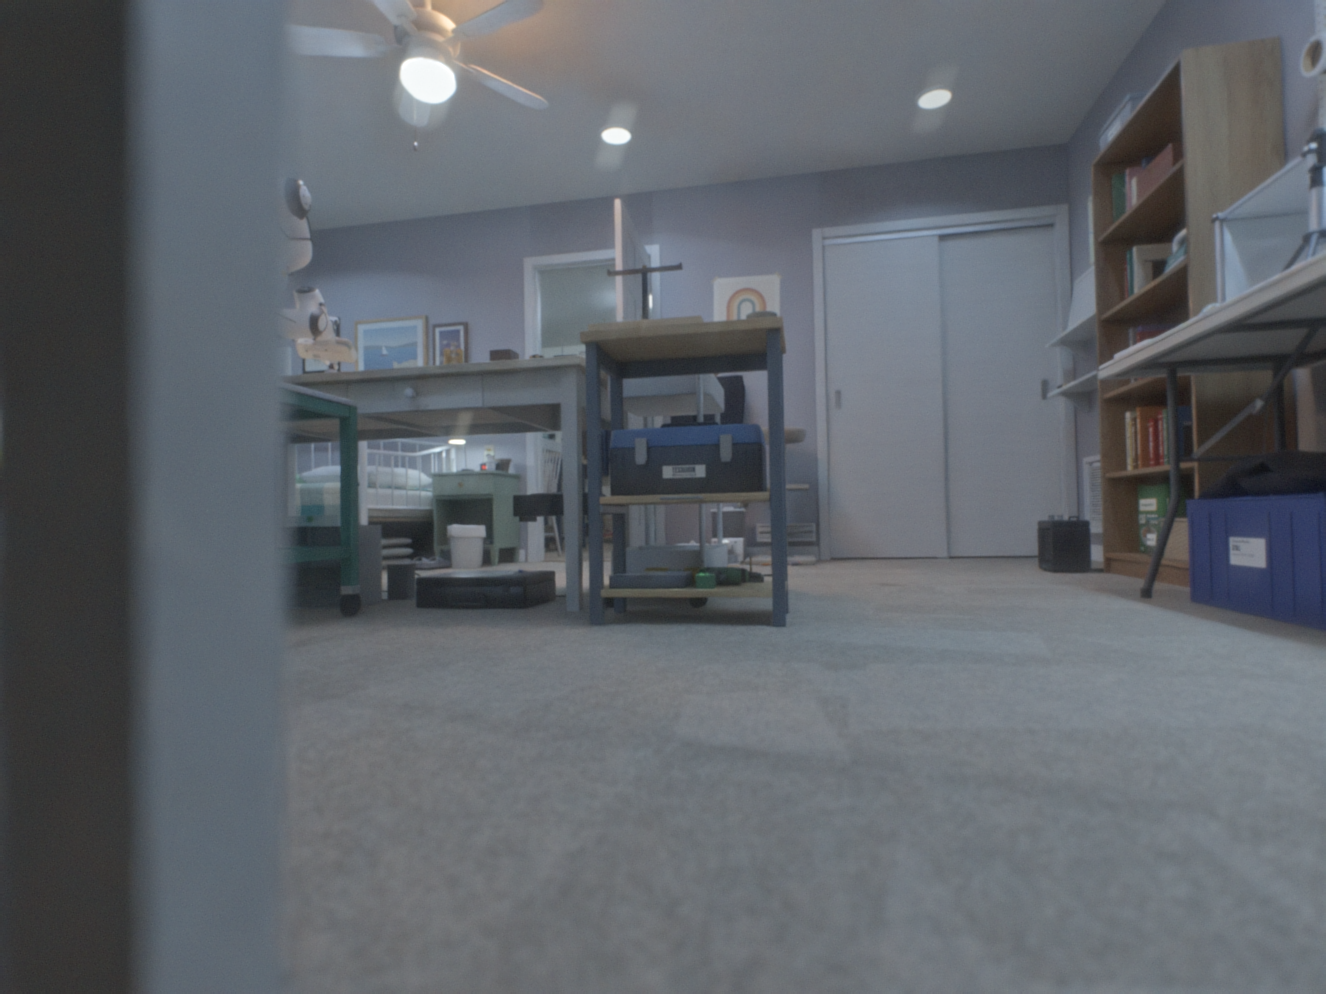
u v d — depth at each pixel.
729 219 4.411
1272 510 1.624
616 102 3.552
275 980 0.189
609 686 1.104
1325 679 1.060
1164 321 2.930
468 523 4.705
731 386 4.277
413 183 4.354
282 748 0.193
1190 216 2.265
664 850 0.552
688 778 0.705
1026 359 4.100
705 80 3.388
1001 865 0.518
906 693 1.025
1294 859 0.519
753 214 4.381
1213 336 1.816
